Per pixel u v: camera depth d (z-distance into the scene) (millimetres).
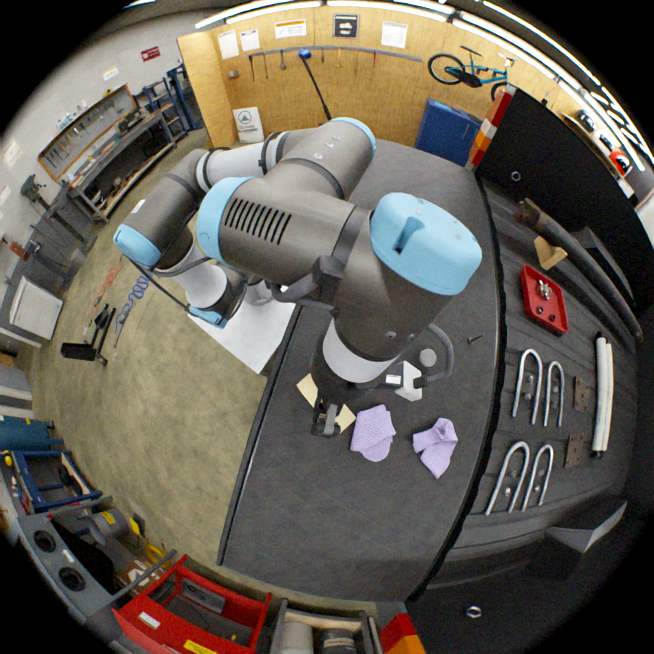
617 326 463
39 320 1105
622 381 369
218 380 1307
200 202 224
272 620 673
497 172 618
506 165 557
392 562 301
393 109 1464
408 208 85
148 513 966
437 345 449
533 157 429
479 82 640
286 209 98
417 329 119
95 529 579
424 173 637
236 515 348
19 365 1220
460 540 305
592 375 402
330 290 113
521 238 563
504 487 343
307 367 438
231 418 1239
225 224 102
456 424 398
